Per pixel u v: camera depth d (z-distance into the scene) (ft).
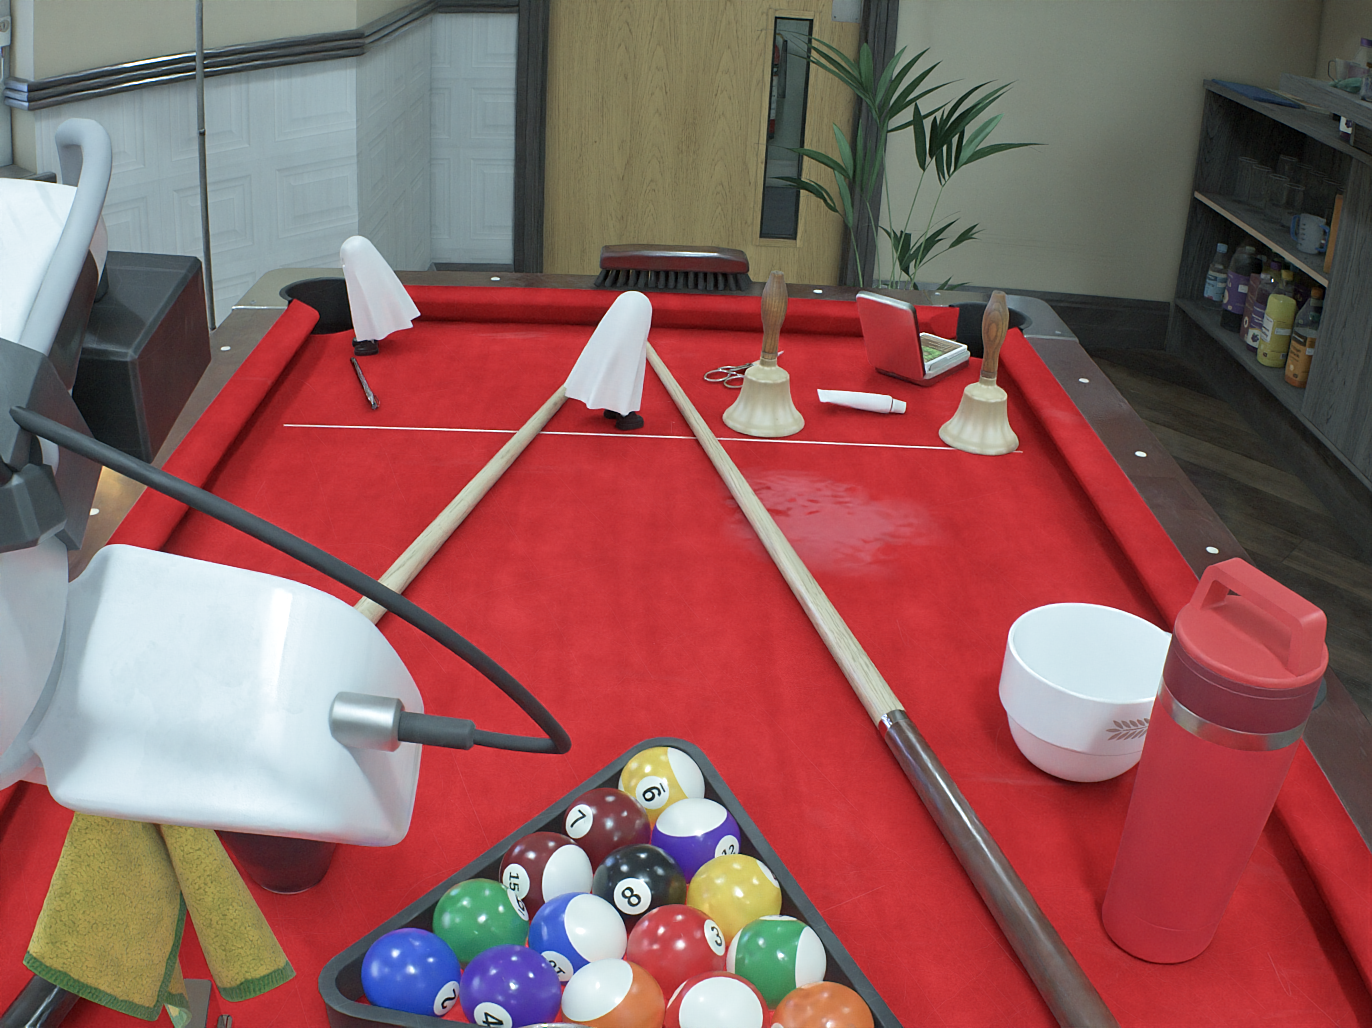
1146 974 2.200
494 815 2.534
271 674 0.811
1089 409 4.339
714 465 4.009
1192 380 12.481
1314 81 8.620
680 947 2.048
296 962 2.127
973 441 4.252
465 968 2.014
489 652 3.054
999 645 3.203
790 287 5.352
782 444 4.223
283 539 0.619
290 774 0.797
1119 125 12.201
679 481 3.936
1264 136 12.102
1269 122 12.032
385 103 9.810
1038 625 2.844
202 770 0.781
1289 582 8.808
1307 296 11.635
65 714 0.783
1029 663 2.854
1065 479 4.114
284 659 0.817
